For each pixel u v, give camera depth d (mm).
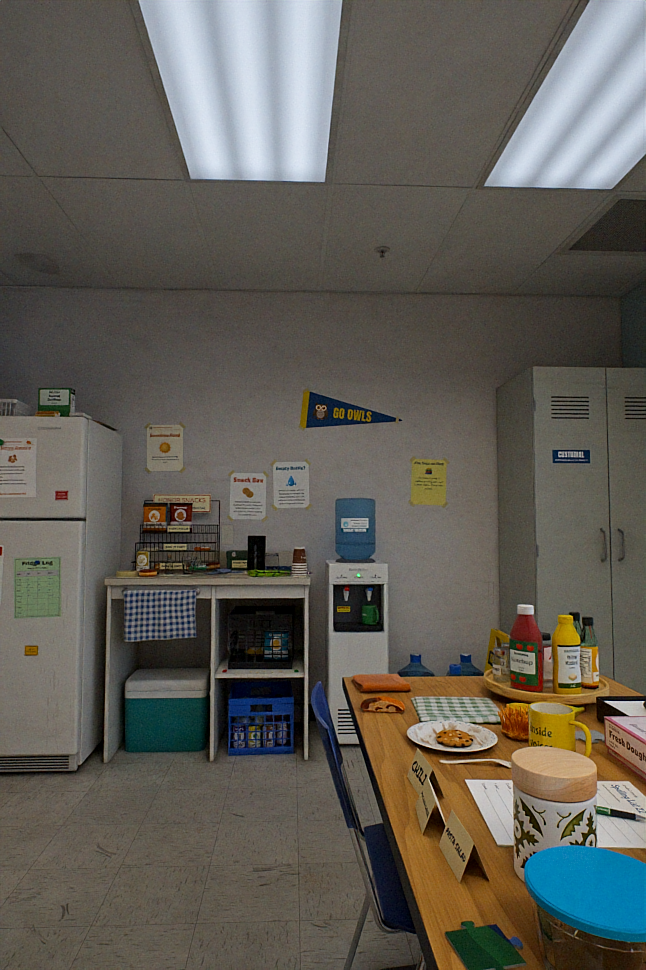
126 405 3723
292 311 3802
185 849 2227
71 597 2886
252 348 3777
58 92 2041
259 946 1721
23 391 3702
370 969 1633
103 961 1662
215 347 3768
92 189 2637
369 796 2656
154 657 3642
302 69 1928
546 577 3184
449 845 820
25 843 2266
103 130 2239
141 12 1708
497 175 2519
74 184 2598
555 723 1111
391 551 3740
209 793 2683
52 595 2882
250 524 3713
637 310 3701
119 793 2682
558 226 2966
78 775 2870
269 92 2031
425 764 1025
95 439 3109
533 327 3862
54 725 2849
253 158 2403
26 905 1902
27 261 3375
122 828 2378
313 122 2184
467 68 1929
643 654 3182
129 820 2441
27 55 1878
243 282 3667
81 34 1796
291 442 3753
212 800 2616
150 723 3164
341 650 3252
